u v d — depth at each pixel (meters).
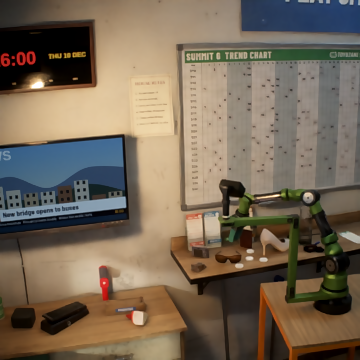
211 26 2.412
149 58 2.367
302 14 2.527
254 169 2.667
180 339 2.336
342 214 2.917
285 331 2.019
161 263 2.673
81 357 2.200
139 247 2.611
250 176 2.671
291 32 2.540
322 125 2.719
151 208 2.573
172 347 2.325
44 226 2.298
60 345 2.152
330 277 2.118
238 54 2.472
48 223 2.300
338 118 2.738
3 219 2.232
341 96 2.707
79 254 2.525
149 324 2.323
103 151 2.287
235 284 2.846
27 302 2.503
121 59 2.330
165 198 2.581
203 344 2.897
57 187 2.268
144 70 2.376
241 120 2.571
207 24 2.403
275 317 2.170
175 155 2.535
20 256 2.437
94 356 2.218
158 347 2.302
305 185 2.787
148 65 2.375
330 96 2.686
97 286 2.601
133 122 2.417
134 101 2.399
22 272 2.461
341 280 2.106
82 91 2.317
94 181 2.312
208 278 2.362
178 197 2.601
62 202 2.294
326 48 2.604
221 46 2.433
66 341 2.184
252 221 2.001
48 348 2.128
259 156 2.655
